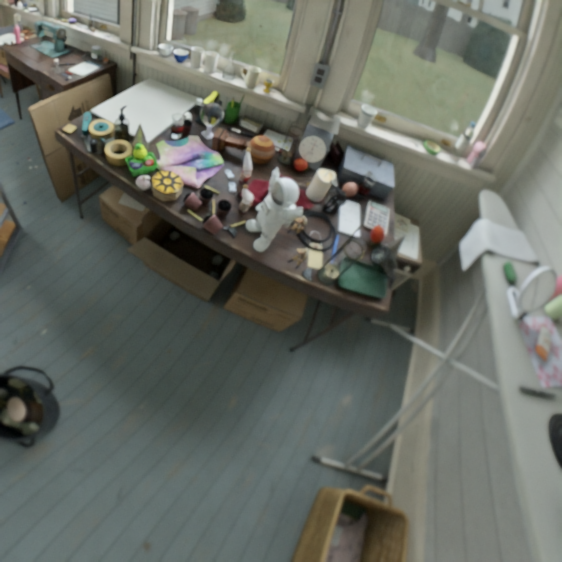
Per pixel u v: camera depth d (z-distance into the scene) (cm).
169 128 129.9
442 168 82.4
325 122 105.1
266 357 76.2
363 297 49.9
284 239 74.4
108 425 45.0
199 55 148.5
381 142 101.8
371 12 94.2
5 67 239.1
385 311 43.0
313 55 113.2
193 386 65.7
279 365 70.9
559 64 33.1
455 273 64.4
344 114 114.5
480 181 67.6
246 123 131.7
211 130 130.2
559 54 32.7
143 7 165.7
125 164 105.2
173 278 89.8
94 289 110.2
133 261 128.5
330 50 109.3
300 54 117.0
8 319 84.4
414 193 94.8
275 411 48.1
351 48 101.5
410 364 44.6
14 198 156.6
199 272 97.6
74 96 161.2
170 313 101.5
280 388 59.1
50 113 148.1
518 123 51.8
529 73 46.0
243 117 137.1
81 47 222.0
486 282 26.2
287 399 52.7
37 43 221.1
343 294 52.7
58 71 172.6
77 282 112.4
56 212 152.9
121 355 79.2
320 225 78.1
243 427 43.2
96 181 182.0
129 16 175.2
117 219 137.6
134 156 101.4
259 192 93.4
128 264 126.4
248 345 83.6
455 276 62.9
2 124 225.8
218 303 106.5
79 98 164.6
